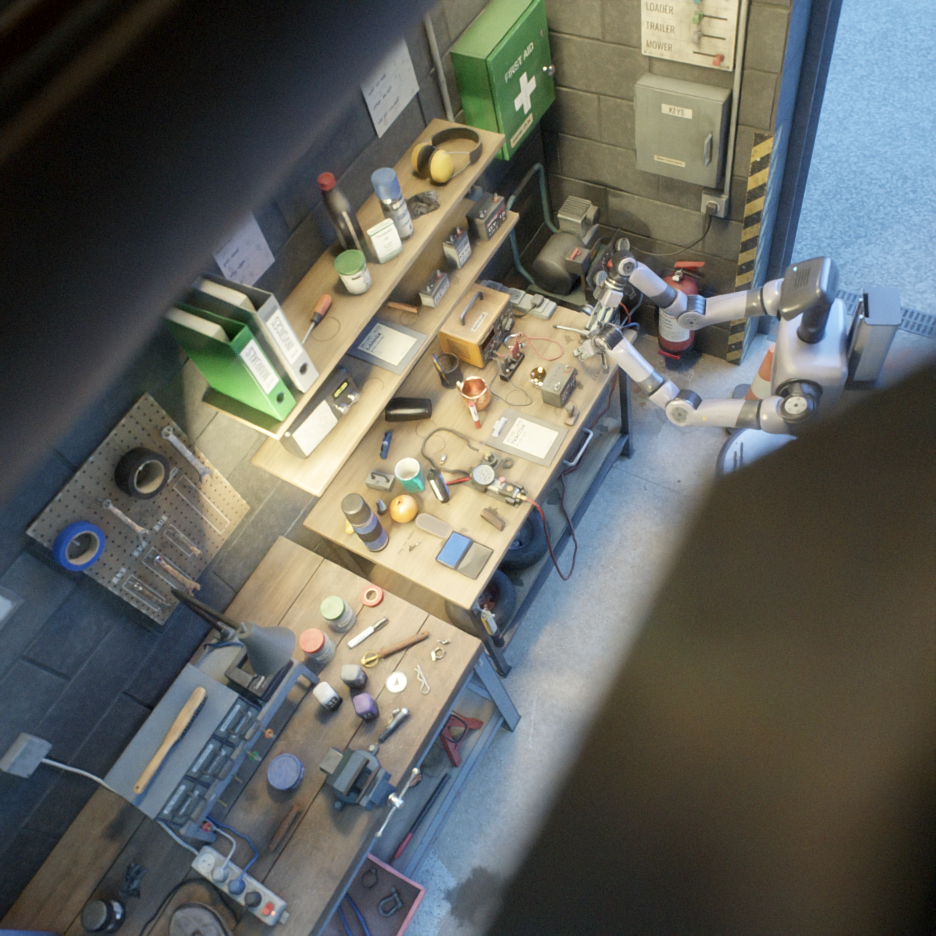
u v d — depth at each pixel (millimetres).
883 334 2271
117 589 2103
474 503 2657
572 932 150
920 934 66
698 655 173
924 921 67
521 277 3462
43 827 2240
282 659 1833
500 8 2531
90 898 2192
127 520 1995
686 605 197
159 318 441
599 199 3270
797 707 128
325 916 2111
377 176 2136
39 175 382
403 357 2474
